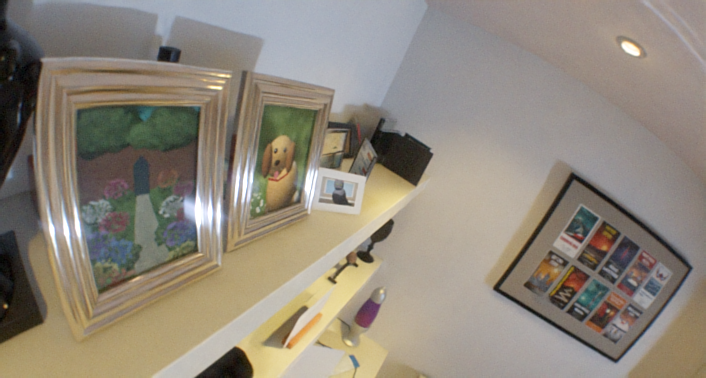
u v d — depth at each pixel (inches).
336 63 32.49
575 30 24.53
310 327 34.11
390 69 46.29
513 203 46.03
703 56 10.90
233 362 25.09
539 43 34.52
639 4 13.13
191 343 9.84
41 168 5.25
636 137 36.09
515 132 43.82
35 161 5.09
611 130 37.69
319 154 20.32
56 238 6.04
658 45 15.58
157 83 8.26
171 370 8.78
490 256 49.07
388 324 59.41
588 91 38.01
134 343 8.46
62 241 6.23
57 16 7.51
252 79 12.61
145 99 8.10
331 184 24.10
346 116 42.21
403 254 55.09
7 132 3.89
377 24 34.96
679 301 35.61
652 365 38.81
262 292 13.99
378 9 33.05
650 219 37.07
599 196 39.32
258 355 28.67
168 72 8.58
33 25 6.29
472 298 51.67
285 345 30.80
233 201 14.25
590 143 39.48
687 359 34.46
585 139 39.70
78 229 6.77
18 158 8.76
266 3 19.50
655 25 13.66
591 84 36.20
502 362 51.62
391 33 39.52
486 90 44.19
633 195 37.86
